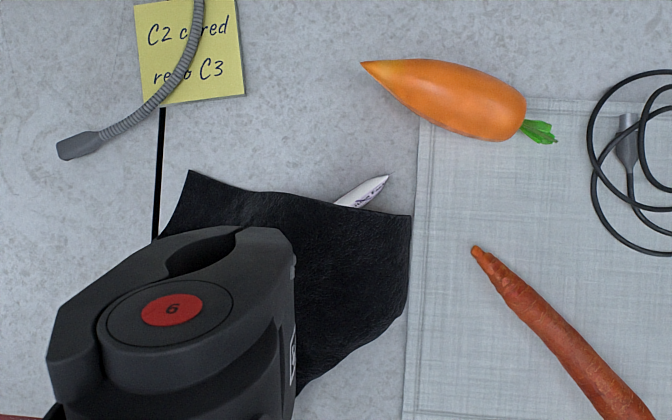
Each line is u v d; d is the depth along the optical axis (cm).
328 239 26.7
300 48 31.1
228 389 11.6
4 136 32.4
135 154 31.8
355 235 27.0
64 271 32.1
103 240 31.9
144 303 13.3
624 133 27.9
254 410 12.1
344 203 26.7
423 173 30.1
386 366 30.6
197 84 30.8
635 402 26.9
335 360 28.9
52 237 32.1
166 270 15.5
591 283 29.4
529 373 29.7
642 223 29.3
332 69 30.9
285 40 31.2
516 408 29.7
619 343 29.3
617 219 29.4
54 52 32.2
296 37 31.1
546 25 30.1
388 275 28.0
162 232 29.9
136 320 12.5
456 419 29.9
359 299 28.1
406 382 30.1
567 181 29.6
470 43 30.4
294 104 31.1
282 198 27.0
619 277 29.3
